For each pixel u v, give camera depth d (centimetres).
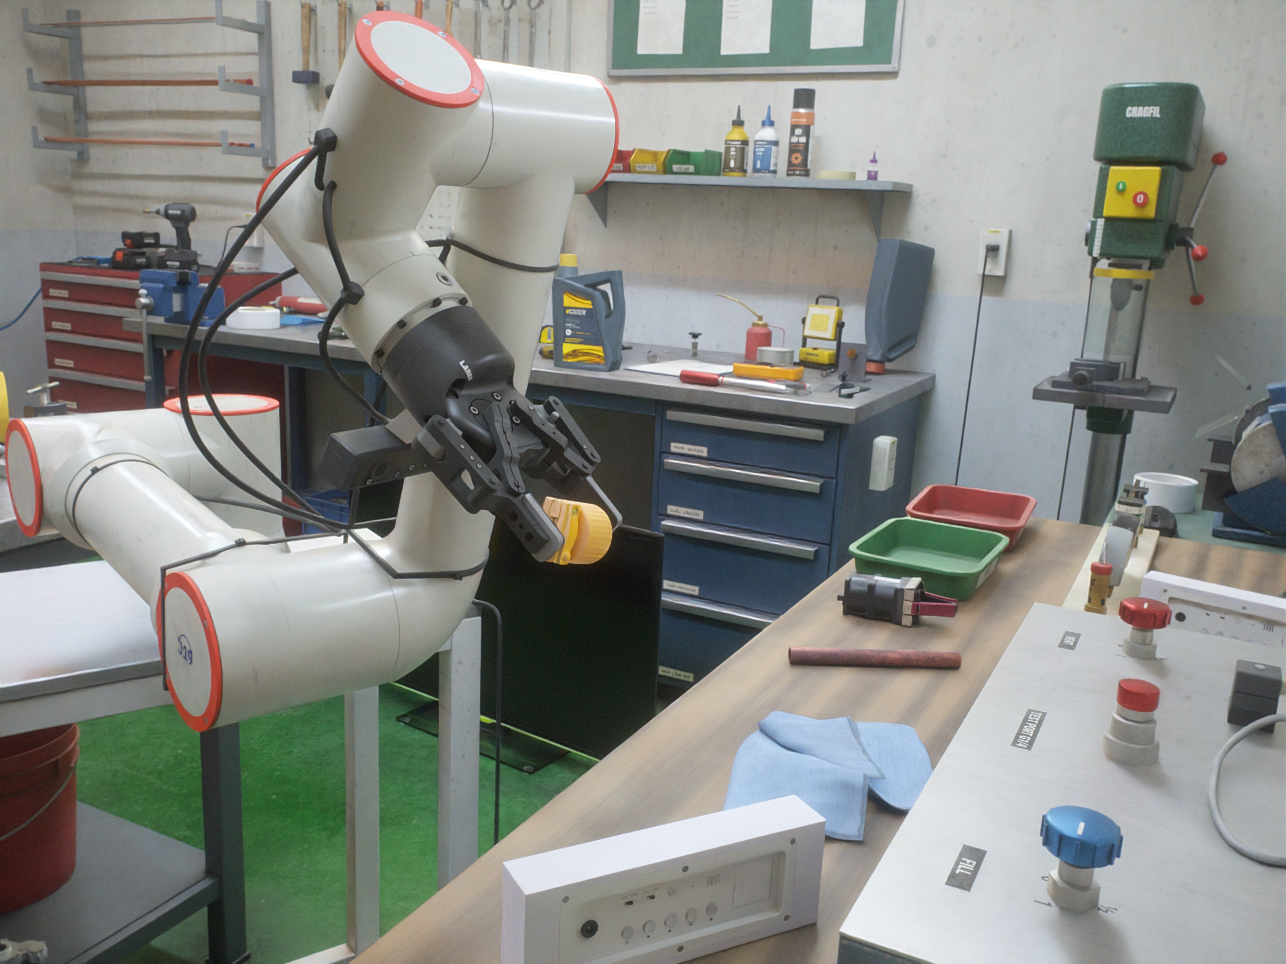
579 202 362.9
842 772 78.8
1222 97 276.4
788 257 334.1
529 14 355.2
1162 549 151.3
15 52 443.0
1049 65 292.5
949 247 312.3
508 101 71.1
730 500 280.7
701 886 63.4
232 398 126.6
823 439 263.3
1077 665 90.5
